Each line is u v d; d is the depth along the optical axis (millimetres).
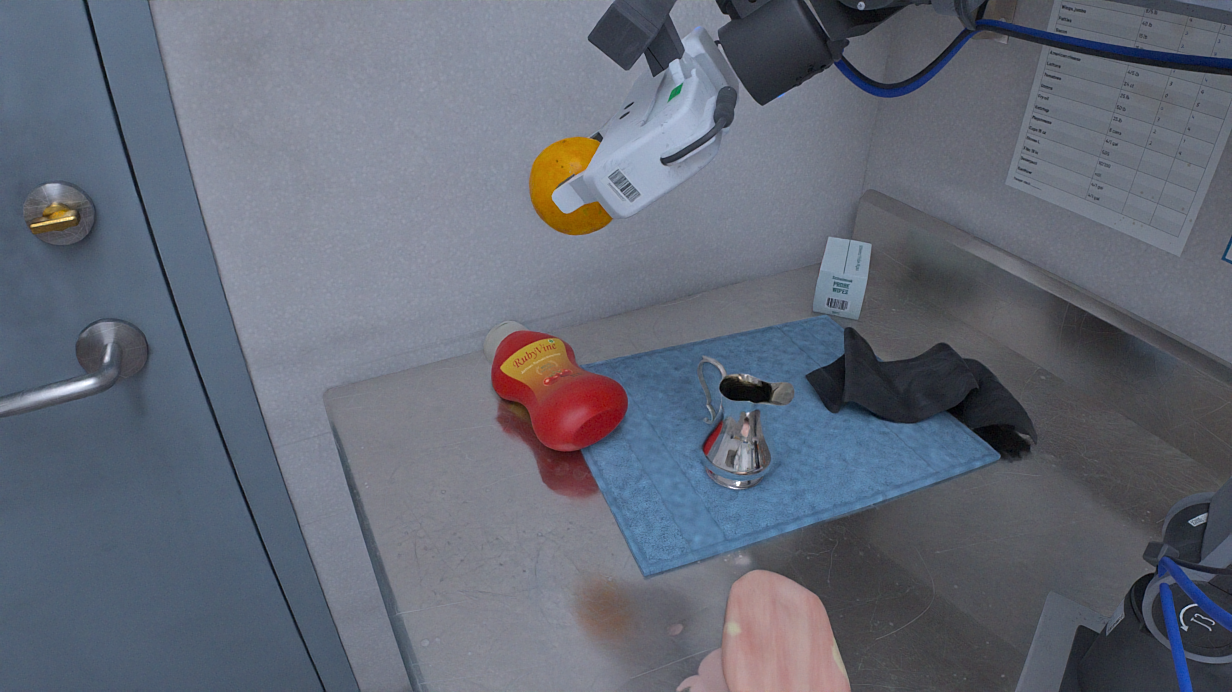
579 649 475
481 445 652
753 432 575
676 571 533
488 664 463
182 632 815
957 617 497
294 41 584
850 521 579
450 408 698
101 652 770
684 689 450
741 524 570
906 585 522
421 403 703
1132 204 685
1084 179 725
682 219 890
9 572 668
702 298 897
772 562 542
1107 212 711
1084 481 618
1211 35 575
